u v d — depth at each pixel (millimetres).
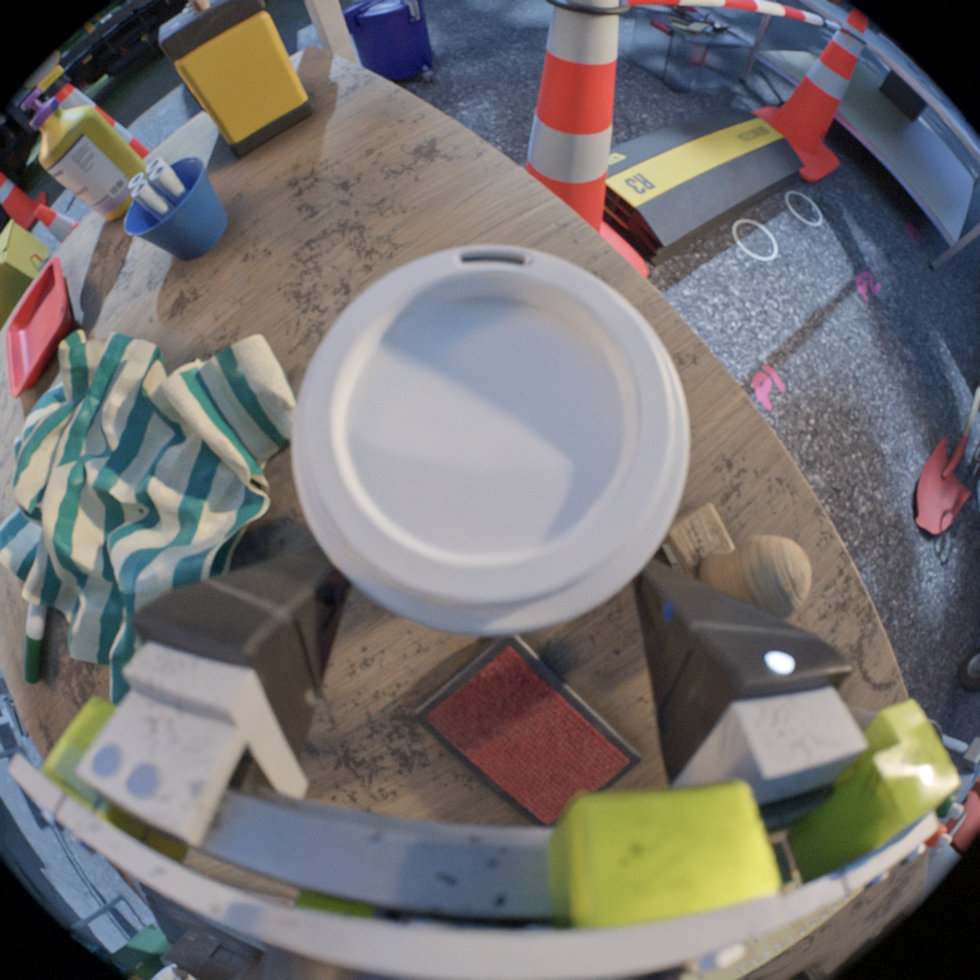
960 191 773
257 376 179
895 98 814
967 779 374
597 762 176
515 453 79
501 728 182
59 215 890
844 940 120
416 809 190
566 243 225
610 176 920
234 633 56
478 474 78
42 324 258
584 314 80
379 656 203
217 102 196
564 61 416
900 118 848
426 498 78
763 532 197
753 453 203
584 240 225
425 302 86
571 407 81
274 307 233
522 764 179
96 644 191
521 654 187
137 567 165
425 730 197
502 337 87
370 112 255
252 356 175
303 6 1483
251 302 236
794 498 198
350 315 81
